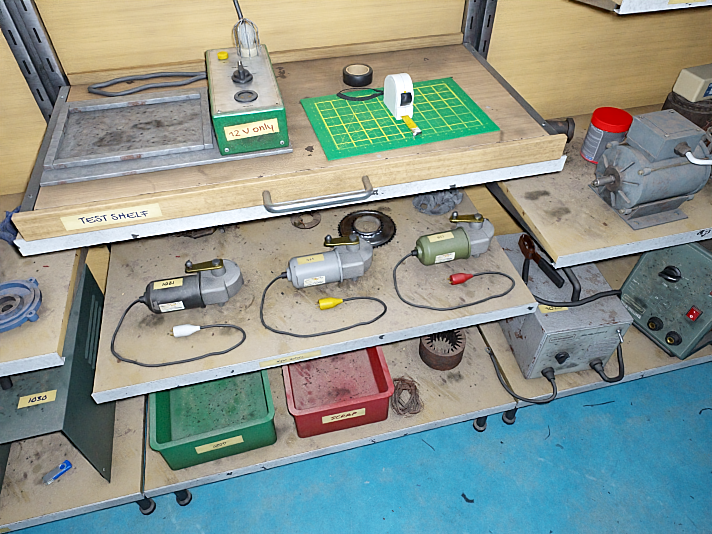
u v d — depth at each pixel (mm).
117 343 905
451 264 1042
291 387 1087
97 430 1004
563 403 1340
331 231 1112
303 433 1064
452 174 756
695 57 1216
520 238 1209
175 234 1077
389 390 1030
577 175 1055
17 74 882
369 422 1097
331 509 1154
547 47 1100
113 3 843
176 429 1094
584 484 1193
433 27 1006
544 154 773
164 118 771
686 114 1077
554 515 1145
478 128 772
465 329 1286
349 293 987
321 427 1064
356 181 721
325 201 681
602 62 1161
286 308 961
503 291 990
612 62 1168
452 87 865
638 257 1466
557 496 1174
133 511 1152
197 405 1134
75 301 1048
